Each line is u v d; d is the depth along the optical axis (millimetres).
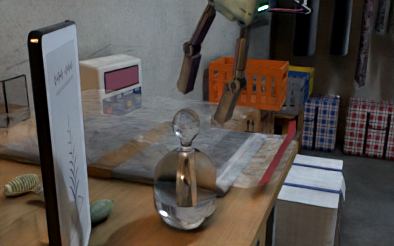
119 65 1252
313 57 4025
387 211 2768
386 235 2469
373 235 2462
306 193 1736
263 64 2469
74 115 370
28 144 670
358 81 3461
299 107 2764
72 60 369
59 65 311
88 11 1252
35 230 450
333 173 1963
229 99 392
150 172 586
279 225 1702
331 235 1666
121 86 1272
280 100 2213
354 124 3720
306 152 3819
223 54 2571
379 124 3660
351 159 3700
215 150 686
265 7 353
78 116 392
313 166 2024
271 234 799
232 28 2694
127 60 1305
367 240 2404
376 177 3327
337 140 4177
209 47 2313
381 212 2750
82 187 402
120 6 1415
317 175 1930
